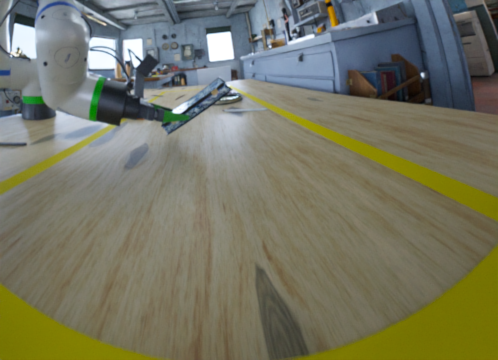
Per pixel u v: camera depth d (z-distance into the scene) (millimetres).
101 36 4240
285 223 85
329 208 80
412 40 532
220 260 63
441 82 341
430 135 79
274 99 608
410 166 66
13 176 130
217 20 4747
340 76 562
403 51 530
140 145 334
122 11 3723
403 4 592
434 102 363
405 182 56
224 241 82
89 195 145
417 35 532
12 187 109
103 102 278
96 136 373
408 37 541
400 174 67
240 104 640
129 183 187
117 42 4653
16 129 309
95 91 280
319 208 86
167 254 72
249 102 645
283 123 352
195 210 131
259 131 342
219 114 546
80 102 260
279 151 232
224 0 3690
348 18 1264
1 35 362
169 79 2709
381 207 52
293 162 186
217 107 649
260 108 507
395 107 186
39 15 229
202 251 74
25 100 437
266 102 590
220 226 102
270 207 113
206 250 74
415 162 66
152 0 3332
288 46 979
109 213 119
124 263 59
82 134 376
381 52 554
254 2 3944
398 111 169
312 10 1567
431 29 414
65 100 249
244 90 953
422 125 101
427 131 87
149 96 1108
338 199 85
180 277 50
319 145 204
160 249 77
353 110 273
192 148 310
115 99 291
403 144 98
